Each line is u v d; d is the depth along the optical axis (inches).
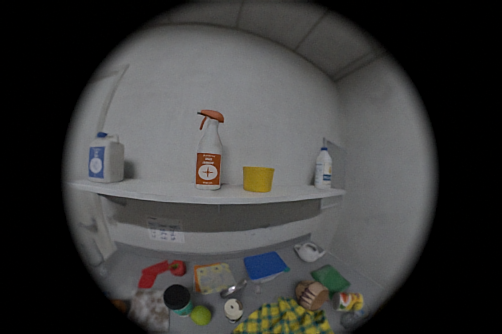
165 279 9.68
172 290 6.24
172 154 15.11
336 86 30.25
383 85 11.69
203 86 15.40
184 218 16.37
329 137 27.38
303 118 23.32
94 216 8.26
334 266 13.90
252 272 12.67
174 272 10.61
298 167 23.40
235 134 18.35
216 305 7.95
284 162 22.02
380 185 19.27
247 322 5.77
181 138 15.39
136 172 12.87
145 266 10.20
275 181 21.60
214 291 9.97
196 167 11.26
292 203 23.60
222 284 11.68
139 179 13.17
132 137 11.95
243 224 20.05
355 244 23.68
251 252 19.97
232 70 16.70
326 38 12.02
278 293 10.52
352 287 7.56
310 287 8.31
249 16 9.94
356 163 28.25
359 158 26.96
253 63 17.96
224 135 17.74
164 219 14.97
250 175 12.78
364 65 14.17
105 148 6.00
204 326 4.46
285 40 17.47
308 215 26.04
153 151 13.84
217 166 12.09
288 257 19.43
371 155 22.35
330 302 6.69
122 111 10.12
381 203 18.28
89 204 7.73
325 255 18.00
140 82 10.41
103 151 5.87
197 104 15.57
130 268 7.99
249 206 20.18
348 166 31.64
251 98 18.69
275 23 11.70
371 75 13.90
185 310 5.09
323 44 14.67
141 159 13.10
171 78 12.88
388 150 16.35
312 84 24.59
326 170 17.74
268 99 19.89
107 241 9.09
